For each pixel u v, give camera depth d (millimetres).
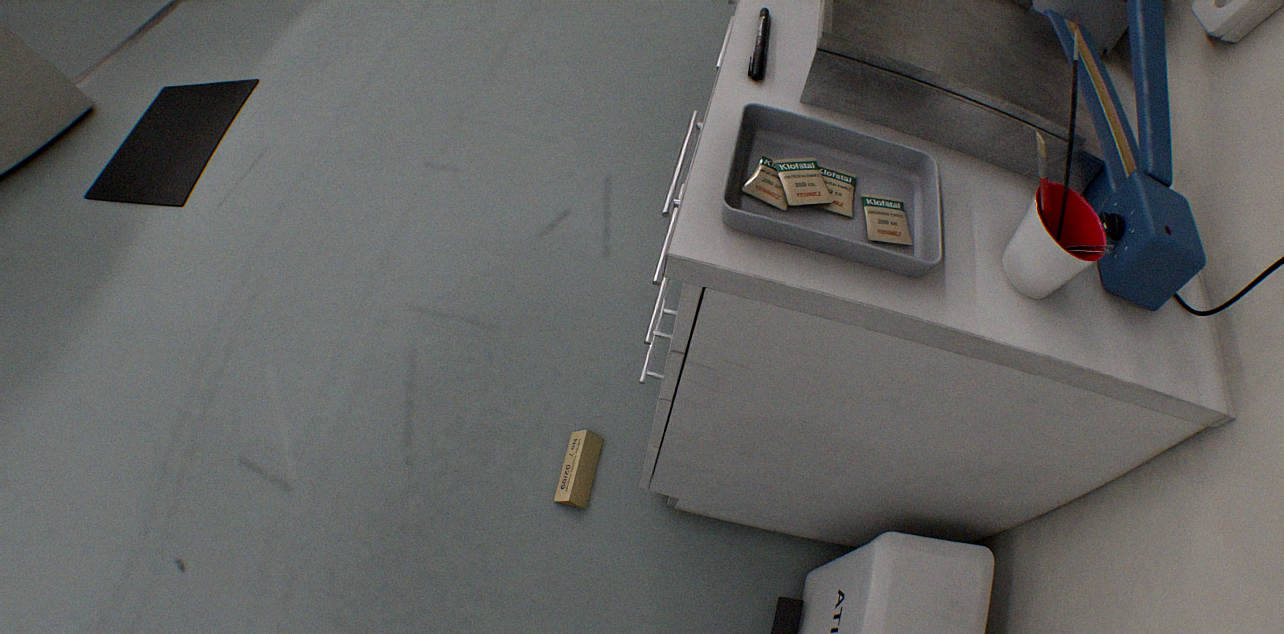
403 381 1401
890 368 608
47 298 1378
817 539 1306
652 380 1458
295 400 1348
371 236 1578
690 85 1938
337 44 1961
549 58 1955
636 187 1719
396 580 1189
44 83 1609
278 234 1559
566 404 1412
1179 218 480
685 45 2038
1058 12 781
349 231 1581
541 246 1603
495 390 1412
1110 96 647
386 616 1148
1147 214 478
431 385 1403
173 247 1510
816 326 574
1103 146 586
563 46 1989
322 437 1315
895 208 571
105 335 1347
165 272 1468
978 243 574
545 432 1378
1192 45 659
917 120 616
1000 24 667
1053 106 595
